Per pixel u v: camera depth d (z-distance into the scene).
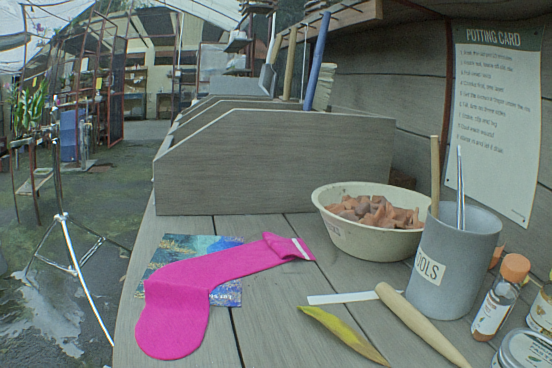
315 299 0.367
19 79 4.583
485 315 0.255
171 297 0.328
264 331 0.309
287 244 0.483
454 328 0.298
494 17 0.399
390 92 0.855
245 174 0.583
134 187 3.336
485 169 0.527
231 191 0.586
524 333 0.202
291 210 0.625
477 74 0.519
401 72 0.795
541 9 0.300
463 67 0.558
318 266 0.451
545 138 0.346
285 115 0.569
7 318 0.966
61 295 1.382
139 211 2.728
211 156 0.560
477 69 0.515
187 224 0.547
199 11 5.223
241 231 0.537
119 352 0.241
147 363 0.239
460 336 0.280
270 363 0.265
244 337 0.298
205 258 0.437
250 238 0.515
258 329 0.312
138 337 0.269
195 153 0.551
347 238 0.452
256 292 0.376
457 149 0.395
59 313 1.206
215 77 2.180
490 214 0.341
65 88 5.691
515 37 0.363
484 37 0.463
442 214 0.380
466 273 0.295
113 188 3.251
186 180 0.561
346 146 0.613
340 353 0.280
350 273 0.428
